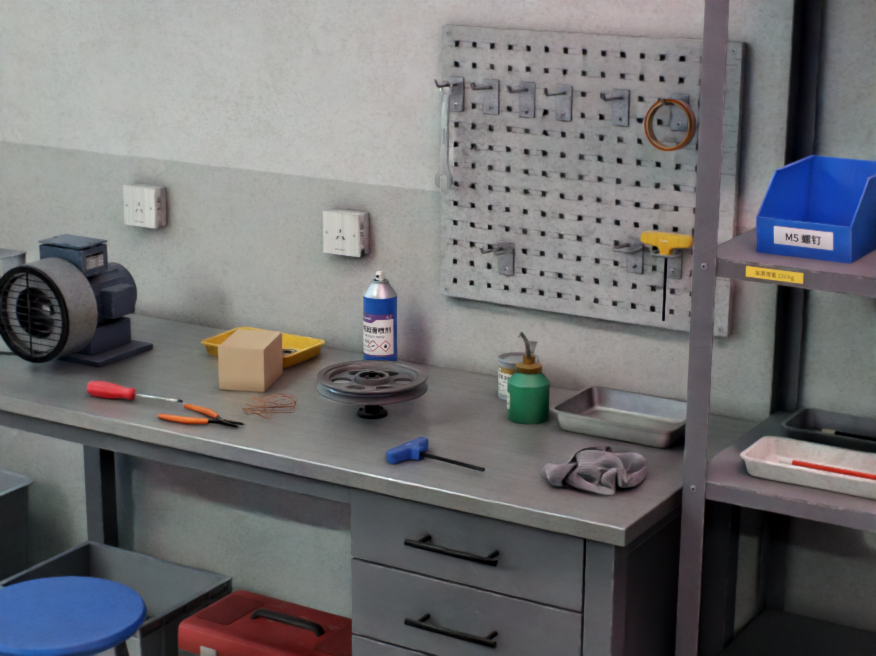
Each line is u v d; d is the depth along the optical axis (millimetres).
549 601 2749
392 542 2884
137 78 3695
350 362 3205
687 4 3023
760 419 3127
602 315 3223
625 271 3178
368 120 3417
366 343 3402
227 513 3839
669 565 3015
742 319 3102
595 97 3131
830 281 2553
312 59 3453
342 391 3063
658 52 3049
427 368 3435
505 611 2797
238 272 3671
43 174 3897
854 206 2812
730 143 3018
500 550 2776
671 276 3130
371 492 2884
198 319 3757
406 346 3491
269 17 3484
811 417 2982
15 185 3949
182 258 3742
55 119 3841
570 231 3218
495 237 3304
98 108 3770
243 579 3858
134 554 3775
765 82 2982
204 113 3623
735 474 2762
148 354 3519
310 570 3752
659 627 3016
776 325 3023
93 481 3904
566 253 3233
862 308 2983
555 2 3152
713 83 2574
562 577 2727
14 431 4130
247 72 3543
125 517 4004
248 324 3689
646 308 3173
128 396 3198
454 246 3356
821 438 2863
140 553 4005
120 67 3712
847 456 2774
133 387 3298
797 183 2786
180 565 3717
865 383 3010
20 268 3347
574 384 3310
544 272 3266
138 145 3735
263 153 3568
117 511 4013
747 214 3053
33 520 4165
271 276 3628
